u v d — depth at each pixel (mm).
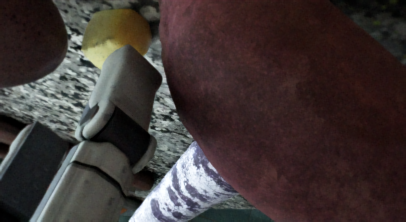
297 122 91
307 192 96
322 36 93
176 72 104
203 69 97
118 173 85
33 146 133
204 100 99
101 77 110
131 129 90
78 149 83
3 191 116
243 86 93
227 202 528
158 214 266
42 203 76
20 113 385
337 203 96
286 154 94
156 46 191
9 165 123
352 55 94
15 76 147
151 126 310
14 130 417
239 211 1185
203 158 223
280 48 91
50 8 150
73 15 185
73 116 344
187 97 103
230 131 98
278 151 94
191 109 104
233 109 96
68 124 374
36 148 134
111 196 81
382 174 92
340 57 93
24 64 145
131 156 90
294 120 91
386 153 91
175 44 102
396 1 123
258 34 92
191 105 103
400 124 93
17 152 128
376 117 91
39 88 298
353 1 128
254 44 92
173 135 316
